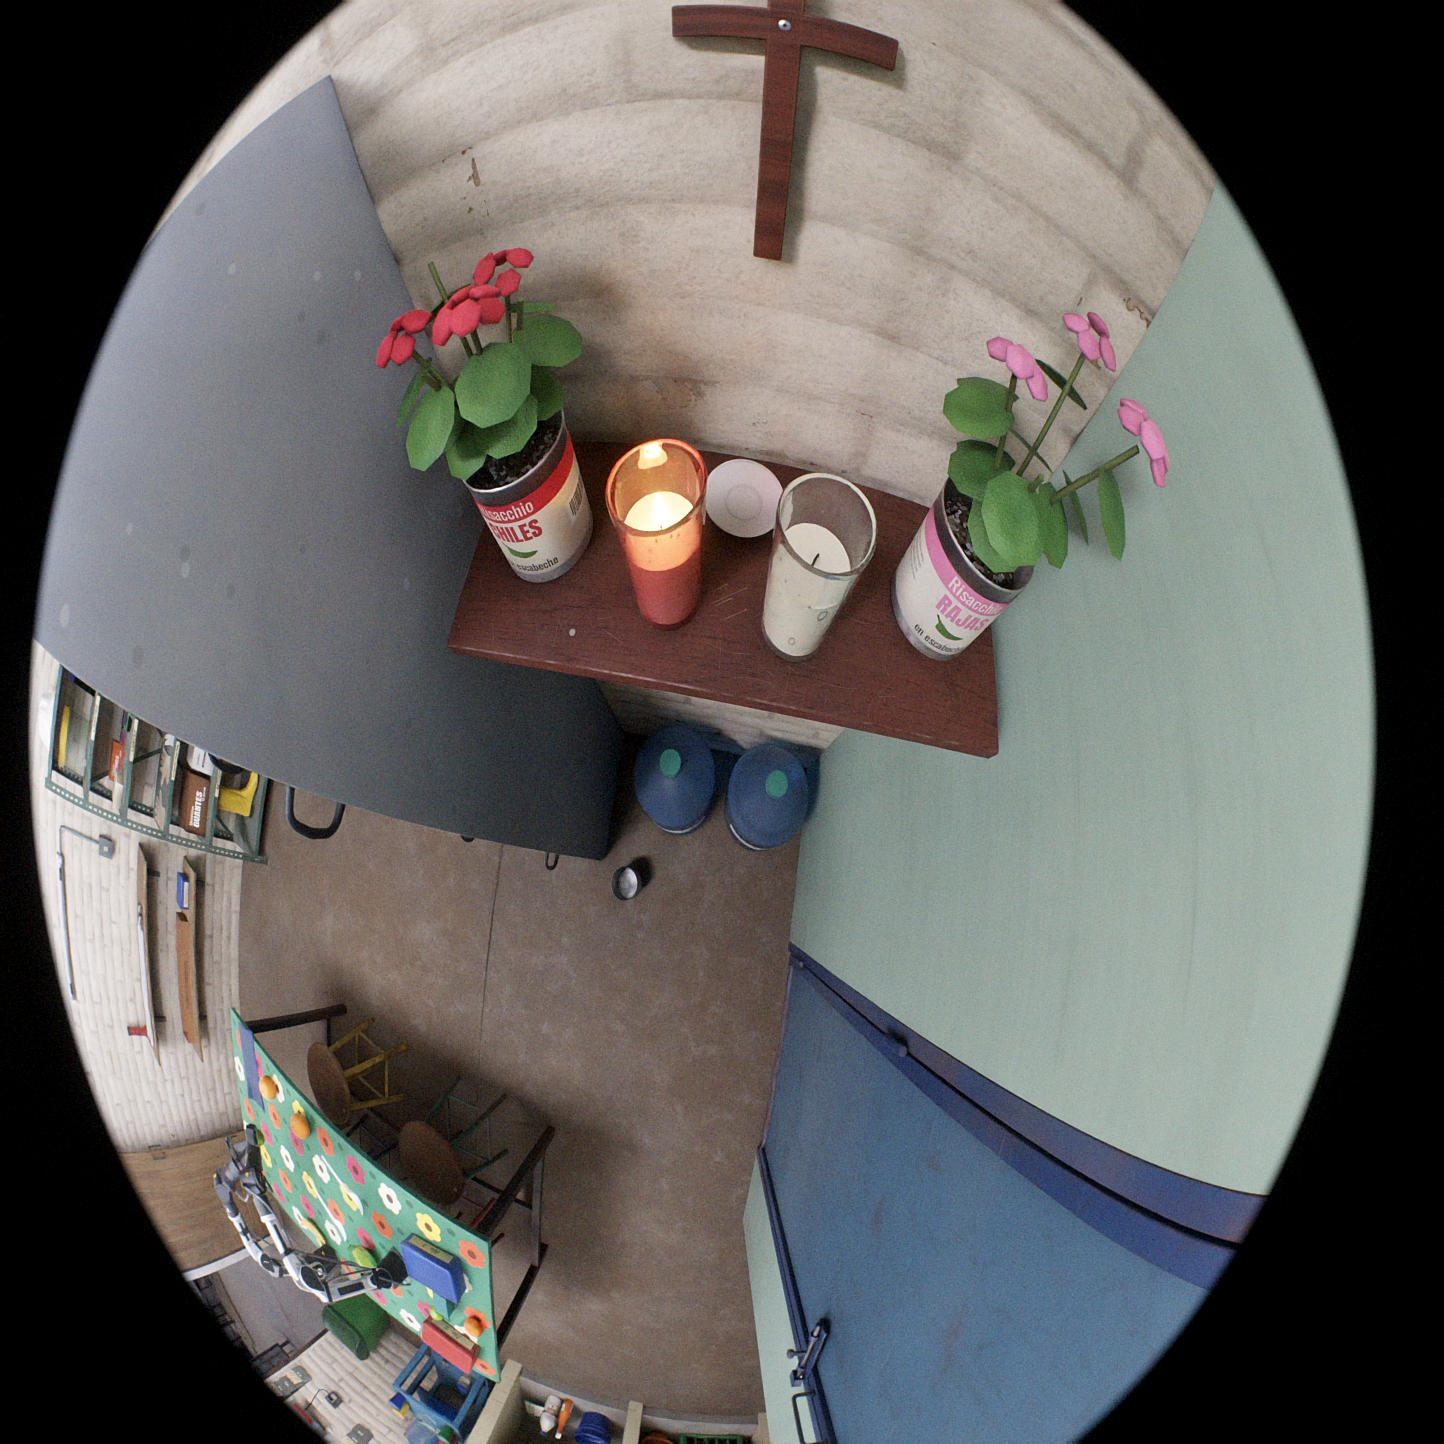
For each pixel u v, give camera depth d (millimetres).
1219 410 85
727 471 455
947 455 396
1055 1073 242
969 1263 238
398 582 398
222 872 1345
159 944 684
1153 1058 135
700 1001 1497
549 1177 1305
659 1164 1338
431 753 508
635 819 1650
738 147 185
